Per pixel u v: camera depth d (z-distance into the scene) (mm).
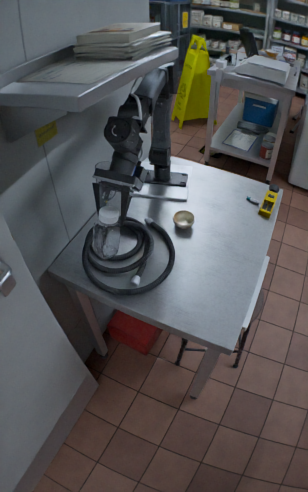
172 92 838
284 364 1391
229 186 1129
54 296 993
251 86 2037
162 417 1238
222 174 1180
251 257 905
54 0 496
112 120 601
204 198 1081
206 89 2677
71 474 1026
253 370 1381
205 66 2486
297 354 1421
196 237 958
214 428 1195
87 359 1426
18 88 481
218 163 2521
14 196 678
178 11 3155
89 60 575
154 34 617
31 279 653
